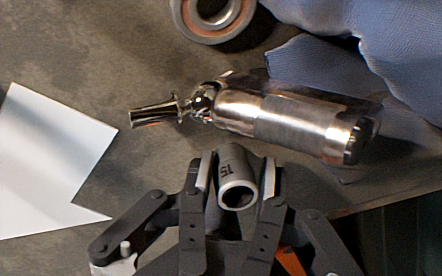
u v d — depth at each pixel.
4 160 0.300
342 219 1.639
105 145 0.287
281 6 0.199
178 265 0.217
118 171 0.303
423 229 0.793
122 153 0.293
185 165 0.297
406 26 0.156
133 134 0.282
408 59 0.165
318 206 0.317
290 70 0.229
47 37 0.239
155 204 0.247
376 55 0.167
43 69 0.253
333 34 0.184
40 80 0.258
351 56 0.229
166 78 0.253
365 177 0.296
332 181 0.300
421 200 0.757
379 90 0.232
